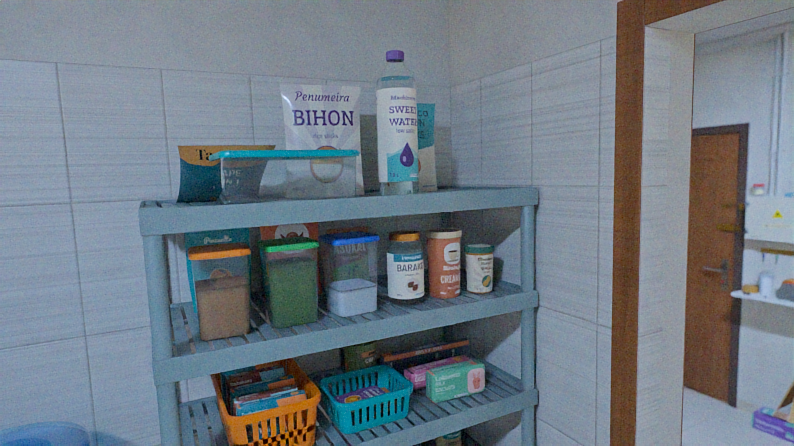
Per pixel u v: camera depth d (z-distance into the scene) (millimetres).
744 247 3459
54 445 1069
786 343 3273
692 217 3776
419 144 1260
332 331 925
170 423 806
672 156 959
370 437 1008
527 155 1194
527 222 1138
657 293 973
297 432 952
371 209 941
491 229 1344
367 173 1364
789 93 3146
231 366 842
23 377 1033
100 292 1086
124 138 1083
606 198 998
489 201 1073
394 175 1032
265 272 988
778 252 3263
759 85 3295
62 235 1044
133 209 1102
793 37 3104
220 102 1169
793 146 3150
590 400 1078
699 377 3827
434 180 1306
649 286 959
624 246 962
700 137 3674
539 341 1208
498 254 1325
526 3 1156
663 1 852
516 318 1279
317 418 1094
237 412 929
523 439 1204
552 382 1179
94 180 1063
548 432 1206
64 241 1047
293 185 1152
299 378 1096
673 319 1005
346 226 1347
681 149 971
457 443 1327
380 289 1254
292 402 970
